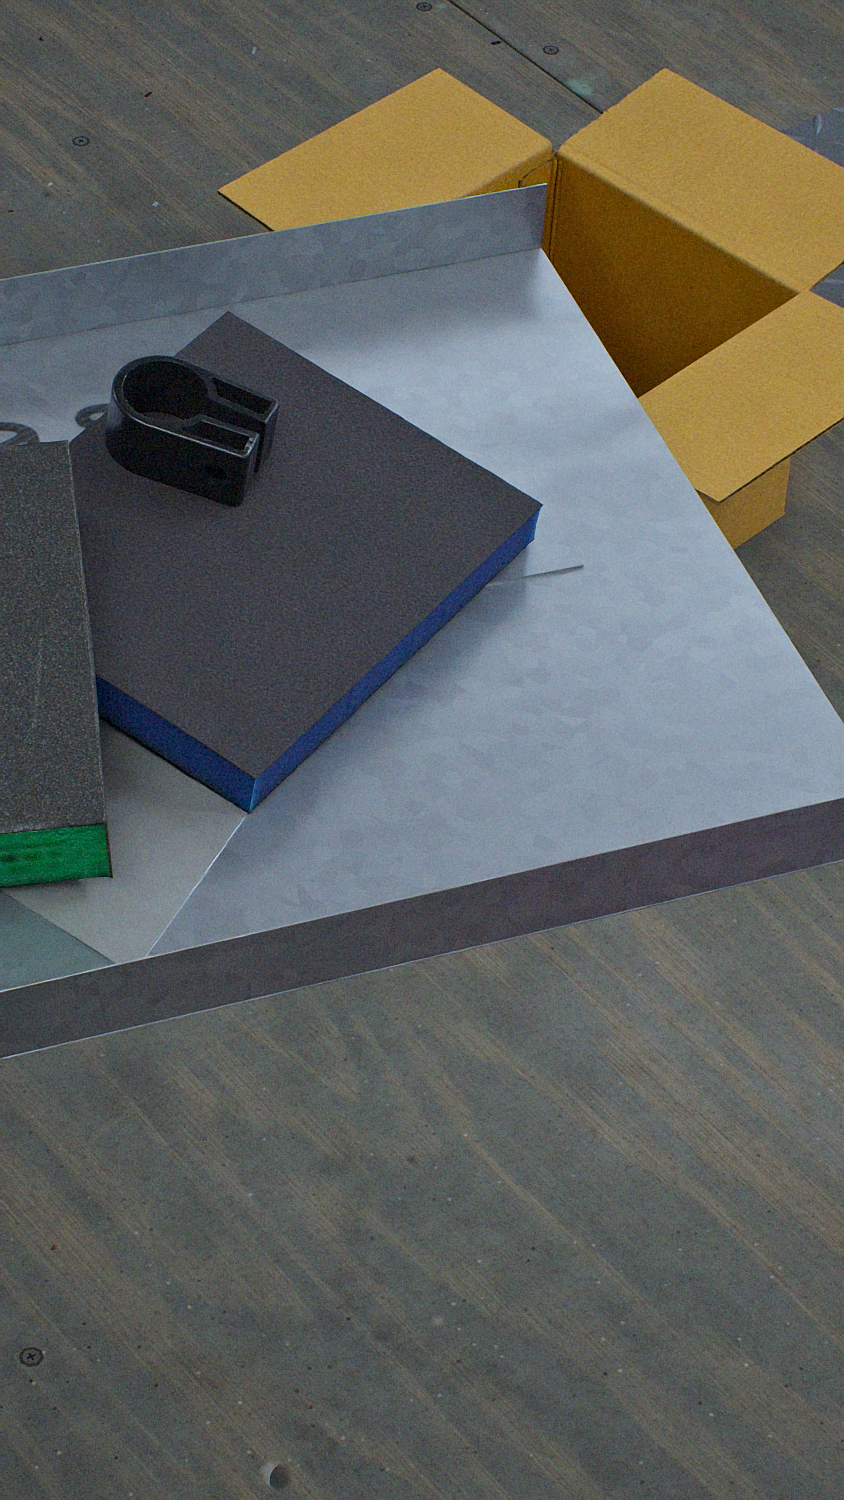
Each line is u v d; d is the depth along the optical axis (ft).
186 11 8.880
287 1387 6.084
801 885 6.945
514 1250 6.306
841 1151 6.496
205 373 3.074
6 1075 6.522
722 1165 6.460
